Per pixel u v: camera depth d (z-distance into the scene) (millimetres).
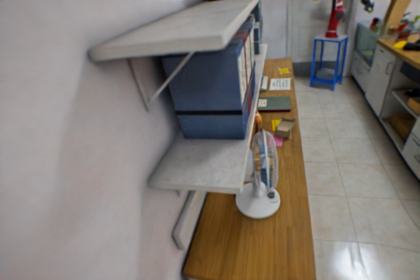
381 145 2463
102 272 429
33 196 304
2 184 275
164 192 678
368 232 1689
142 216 568
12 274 298
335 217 1842
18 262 300
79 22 369
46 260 326
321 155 2467
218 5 719
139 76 533
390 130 2467
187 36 344
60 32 337
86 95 392
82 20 375
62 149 347
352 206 1900
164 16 657
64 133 350
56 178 336
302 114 3200
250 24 790
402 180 2037
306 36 3883
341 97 3453
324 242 1684
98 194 424
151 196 608
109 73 447
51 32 324
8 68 279
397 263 1504
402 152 2121
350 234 1701
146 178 583
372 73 2858
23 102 290
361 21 3468
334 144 2587
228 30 365
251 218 928
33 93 301
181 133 753
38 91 307
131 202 524
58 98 337
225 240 865
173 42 348
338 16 3140
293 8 3664
